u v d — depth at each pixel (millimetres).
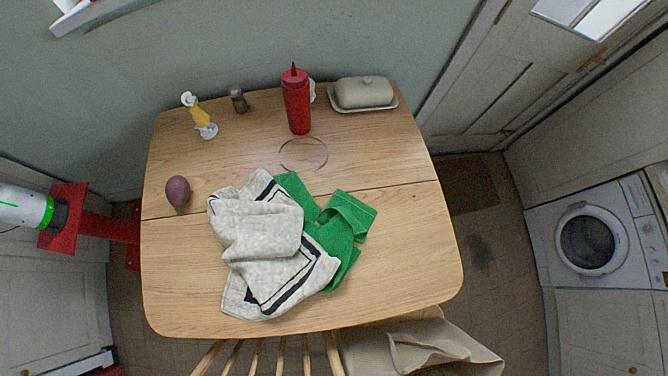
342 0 374
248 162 498
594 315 625
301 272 415
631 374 361
